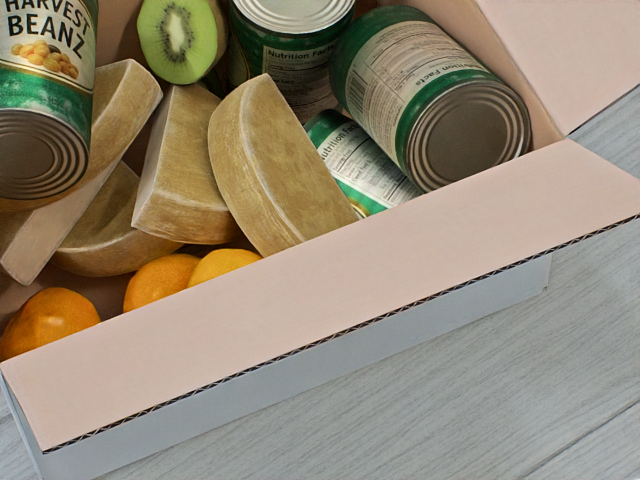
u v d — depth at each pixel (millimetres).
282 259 893
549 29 959
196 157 1001
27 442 950
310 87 1061
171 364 818
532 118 970
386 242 876
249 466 1009
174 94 1048
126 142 991
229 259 966
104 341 862
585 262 1073
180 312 868
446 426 1019
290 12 1028
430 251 853
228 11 1053
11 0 954
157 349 837
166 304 882
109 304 1060
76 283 1068
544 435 1015
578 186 877
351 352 1017
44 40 939
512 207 874
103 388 815
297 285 859
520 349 1044
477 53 1013
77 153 933
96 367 837
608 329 1049
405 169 966
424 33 1004
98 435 969
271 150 982
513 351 1043
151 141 1039
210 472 1008
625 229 1084
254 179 963
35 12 949
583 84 941
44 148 930
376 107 986
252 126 981
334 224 991
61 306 991
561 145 927
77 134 922
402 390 1032
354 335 1003
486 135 971
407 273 838
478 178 918
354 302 825
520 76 965
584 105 937
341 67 1027
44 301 994
